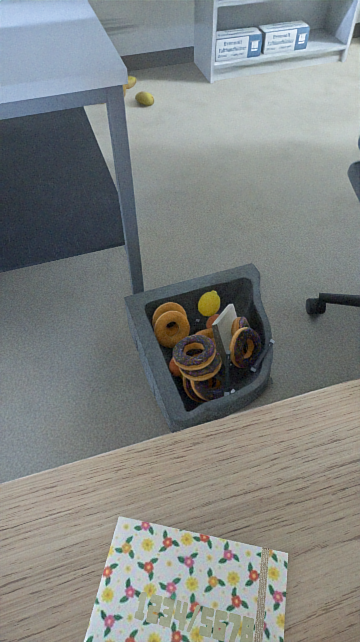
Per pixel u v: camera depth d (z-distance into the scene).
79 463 0.383
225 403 1.076
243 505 0.360
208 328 1.310
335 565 0.334
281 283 1.516
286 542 0.343
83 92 0.930
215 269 1.559
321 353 1.341
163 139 2.077
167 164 1.953
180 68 2.528
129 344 1.367
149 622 0.302
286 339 1.373
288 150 2.010
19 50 0.968
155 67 2.539
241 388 1.100
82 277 1.542
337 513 0.356
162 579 0.318
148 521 0.354
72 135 1.671
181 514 0.357
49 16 1.087
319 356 1.334
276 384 1.277
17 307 1.462
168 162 1.962
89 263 1.583
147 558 0.326
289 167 1.930
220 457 0.385
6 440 1.182
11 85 0.870
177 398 1.084
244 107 2.251
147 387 1.275
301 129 2.118
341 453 0.386
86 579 0.330
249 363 1.164
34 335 1.392
